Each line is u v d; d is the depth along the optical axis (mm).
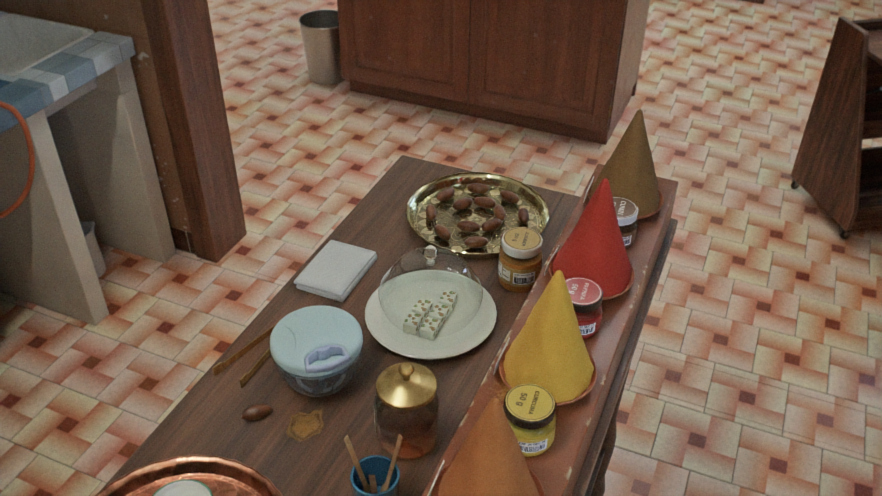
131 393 2195
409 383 1004
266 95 3553
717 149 3222
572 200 1516
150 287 2540
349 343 1097
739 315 2458
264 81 3660
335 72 3608
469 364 1184
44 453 2034
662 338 2378
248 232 2769
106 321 2417
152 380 2233
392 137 3275
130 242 2641
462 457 826
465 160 3143
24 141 2031
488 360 1190
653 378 2253
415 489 1014
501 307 1281
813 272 2622
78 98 2346
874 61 2747
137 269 2609
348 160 3137
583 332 1085
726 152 3205
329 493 1008
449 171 1591
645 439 2085
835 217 2771
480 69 3214
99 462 2014
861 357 2320
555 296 943
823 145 2785
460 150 3201
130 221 2578
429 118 3400
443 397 1133
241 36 4049
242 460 1046
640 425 2121
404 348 1189
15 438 2069
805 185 2912
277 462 1044
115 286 2543
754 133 3326
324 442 1070
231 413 1108
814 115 2811
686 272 2617
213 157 2475
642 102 3528
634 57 3299
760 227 2813
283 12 4294
